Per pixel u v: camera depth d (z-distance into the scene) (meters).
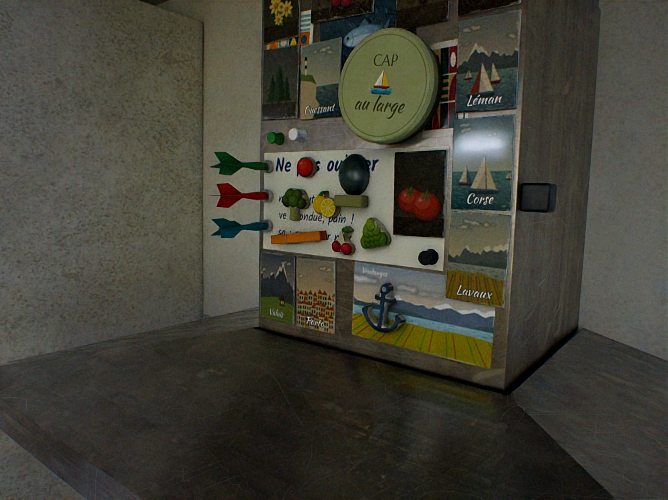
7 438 0.819
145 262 0.996
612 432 0.396
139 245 0.983
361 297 0.513
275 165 0.573
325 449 0.397
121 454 0.430
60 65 0.836
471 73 0.424
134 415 0.480
